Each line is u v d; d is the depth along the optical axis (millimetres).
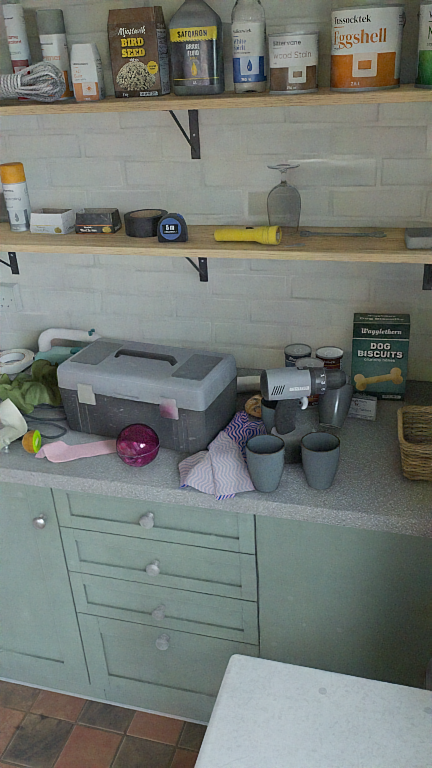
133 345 1732
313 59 1432
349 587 1510
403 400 1762
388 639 1547
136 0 1628
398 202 1673
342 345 1883
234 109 1680
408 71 1540
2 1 1717
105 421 1655
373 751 974
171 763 1878
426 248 1517
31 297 2097
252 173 1739
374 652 1577
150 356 1626
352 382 1769
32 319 2132
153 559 1650
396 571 1454
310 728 1012
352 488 1438
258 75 1520
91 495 1600
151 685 1859
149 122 1752
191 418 1537
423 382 1851
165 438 1601
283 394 1455
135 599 1732
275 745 991
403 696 1052
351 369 1752
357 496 1413
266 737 1003
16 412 1654
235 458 1500
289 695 1065
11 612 1896
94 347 1729
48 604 1836
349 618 1551
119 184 1852
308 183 1711
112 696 2037
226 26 1603
